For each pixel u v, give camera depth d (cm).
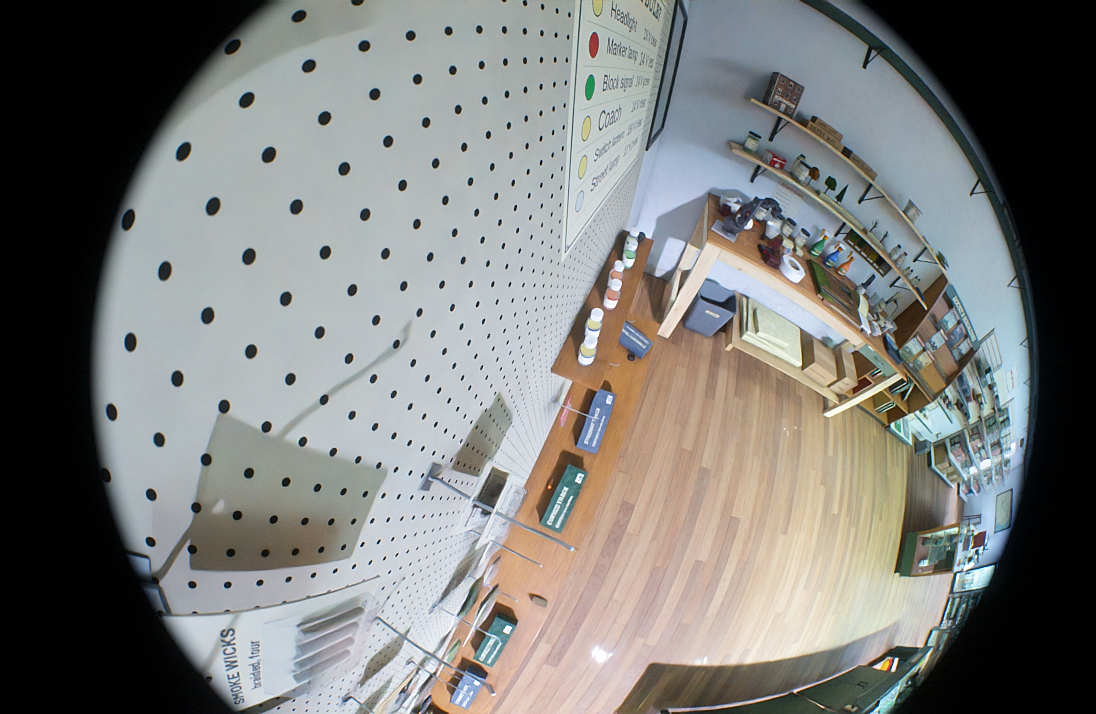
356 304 10.5
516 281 27.8
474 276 20.0
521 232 23.9
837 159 67.0
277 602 5.7
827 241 112.4
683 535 132.6
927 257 53.9
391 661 21.7
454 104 9.1
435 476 25.4
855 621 70.4
